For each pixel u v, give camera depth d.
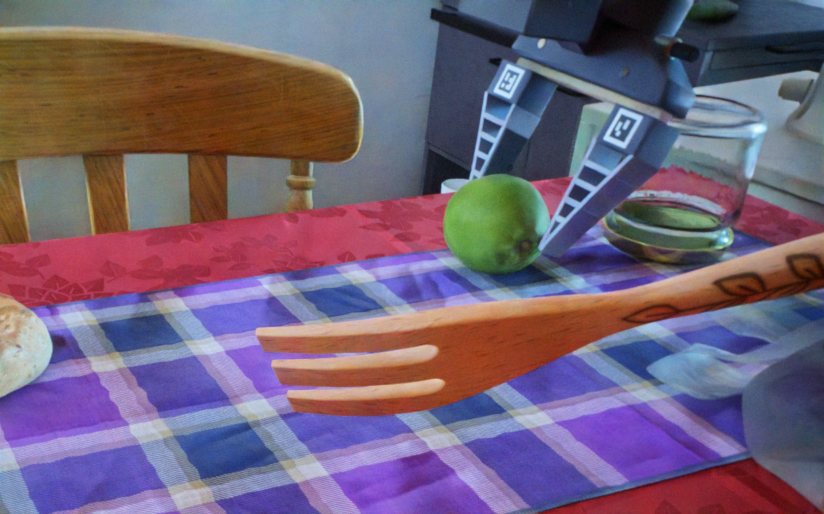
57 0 1.993
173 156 2.253
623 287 0.643
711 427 0.504
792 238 0.730
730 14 1.792
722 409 0.519
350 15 2.265
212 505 0.429
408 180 2.552
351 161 2.454
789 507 0.451
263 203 2.409
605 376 0.543
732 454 0.484
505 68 0.661
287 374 0.334
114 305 0.588
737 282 0.308
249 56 0.765
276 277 0.632
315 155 0.799
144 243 0.670
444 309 0.305
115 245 0.665
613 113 0.582
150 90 0.757
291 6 2.197
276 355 0.546
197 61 0.758
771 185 0.956
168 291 0.607
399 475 0.455
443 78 2.328
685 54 0.561
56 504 0.425
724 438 0.495
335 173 2.452
